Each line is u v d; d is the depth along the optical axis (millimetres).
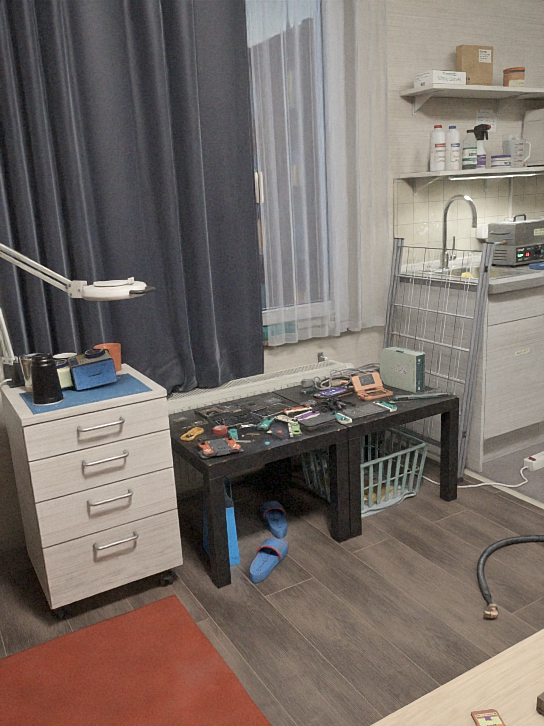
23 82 2086
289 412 2450
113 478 1974
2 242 2135
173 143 2434
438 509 2597
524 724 640
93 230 2339
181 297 2515
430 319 3007
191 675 1762
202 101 2448
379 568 2218
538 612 1948
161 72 2272
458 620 1932
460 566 2203
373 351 3209
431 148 2918
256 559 2265
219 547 2120
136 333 2450
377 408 2433
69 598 1979
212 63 2414
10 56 2090
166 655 1845
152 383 2078
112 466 1965
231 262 2637
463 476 2876
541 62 3402
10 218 2223
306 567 2248
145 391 1989
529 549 2281
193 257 2515
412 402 2520
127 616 2020
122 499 2003
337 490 2332
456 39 3089
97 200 2314
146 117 2336
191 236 2493
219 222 2586
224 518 2107
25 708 1679
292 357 2970
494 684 693
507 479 2823
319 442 2245
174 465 2603
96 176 2287
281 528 2463
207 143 2494
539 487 2734
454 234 3318
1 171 2162
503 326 2794
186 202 2464
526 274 2878
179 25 2267
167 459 2055
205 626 1969
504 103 3266
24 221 2159
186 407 2578
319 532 2473
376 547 2348
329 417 2346
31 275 2213
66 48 2155
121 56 2239
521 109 3396
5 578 2283
